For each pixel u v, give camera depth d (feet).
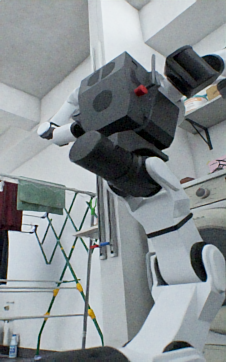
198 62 3.145
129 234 4.634
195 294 2.681
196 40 7.797
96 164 2.591
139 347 2.266
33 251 10.870
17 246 11.872
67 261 7.943
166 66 3.205
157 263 3.054
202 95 7.030
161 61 7.987
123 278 4.212
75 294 8.512
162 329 2.400
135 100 2.946
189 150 6.942
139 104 2.973
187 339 2.364
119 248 4.422
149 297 4.364
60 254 9.600
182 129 7.151
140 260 4.554
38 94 11.453
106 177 2.769
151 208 3.018
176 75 3.158
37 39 9.159
